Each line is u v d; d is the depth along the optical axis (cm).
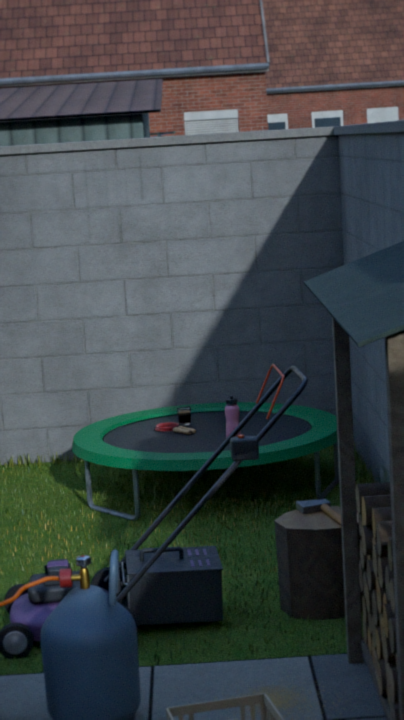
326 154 786.0
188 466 654.4
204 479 747.4
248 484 731.0
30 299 795.8
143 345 801.3
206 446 690.5
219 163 785.7
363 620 470.2
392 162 587.3
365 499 437.6
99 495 726.7
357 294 395.0
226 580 574.4
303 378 503.8
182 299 797.5
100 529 662.1
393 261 429.0
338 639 500.0
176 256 793.5
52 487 748.4
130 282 795.4
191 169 785.9
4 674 485.7
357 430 777.7
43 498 727.4
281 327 801.2
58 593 512.2
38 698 462.7
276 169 786.8
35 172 784.5
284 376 534.8
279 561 530.2
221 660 486.6
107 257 792.9
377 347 671.5
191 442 701.7
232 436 536.6
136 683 434.5
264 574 576.8
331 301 401.9
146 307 797.8
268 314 799.8
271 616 528.1
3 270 792.9
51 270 793.4
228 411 700.3
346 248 776.9
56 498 725.8
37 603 512.7
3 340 799.3
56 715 430.0
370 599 439.7
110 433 735.5
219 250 793.5
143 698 457.4
